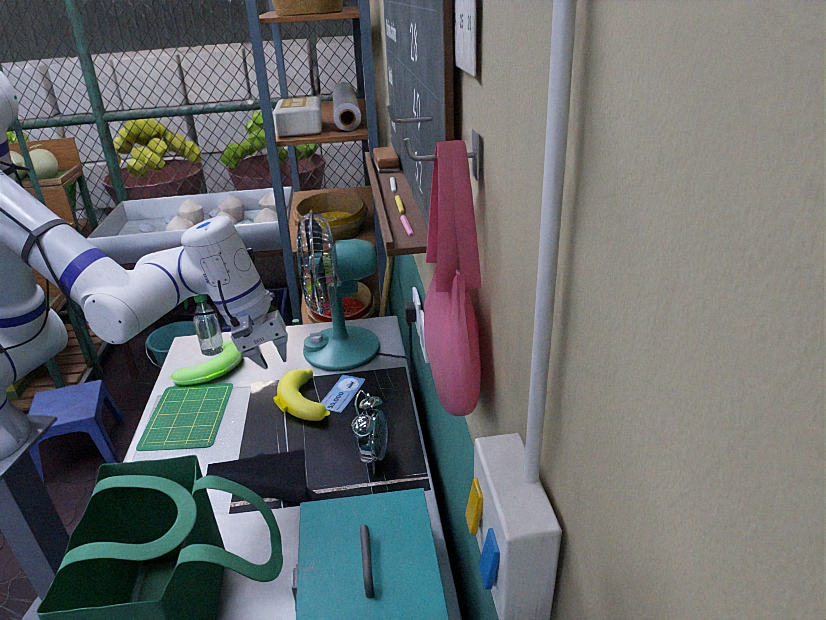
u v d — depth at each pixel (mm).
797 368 196
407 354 1911
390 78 1356
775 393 209
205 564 929
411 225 994
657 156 274
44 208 1041
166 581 1005
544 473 510
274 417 1389
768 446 215
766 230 205
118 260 2652
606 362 357
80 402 2380
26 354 1428
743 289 222
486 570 501
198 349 1668
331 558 934
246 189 3407
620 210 319
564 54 338
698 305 253
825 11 168
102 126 2934
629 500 341
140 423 1388
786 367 202
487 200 622
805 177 184
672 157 262
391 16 1200
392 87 1329
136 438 1341
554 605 514
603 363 362
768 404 213
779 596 214
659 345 291
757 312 215
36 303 1411
